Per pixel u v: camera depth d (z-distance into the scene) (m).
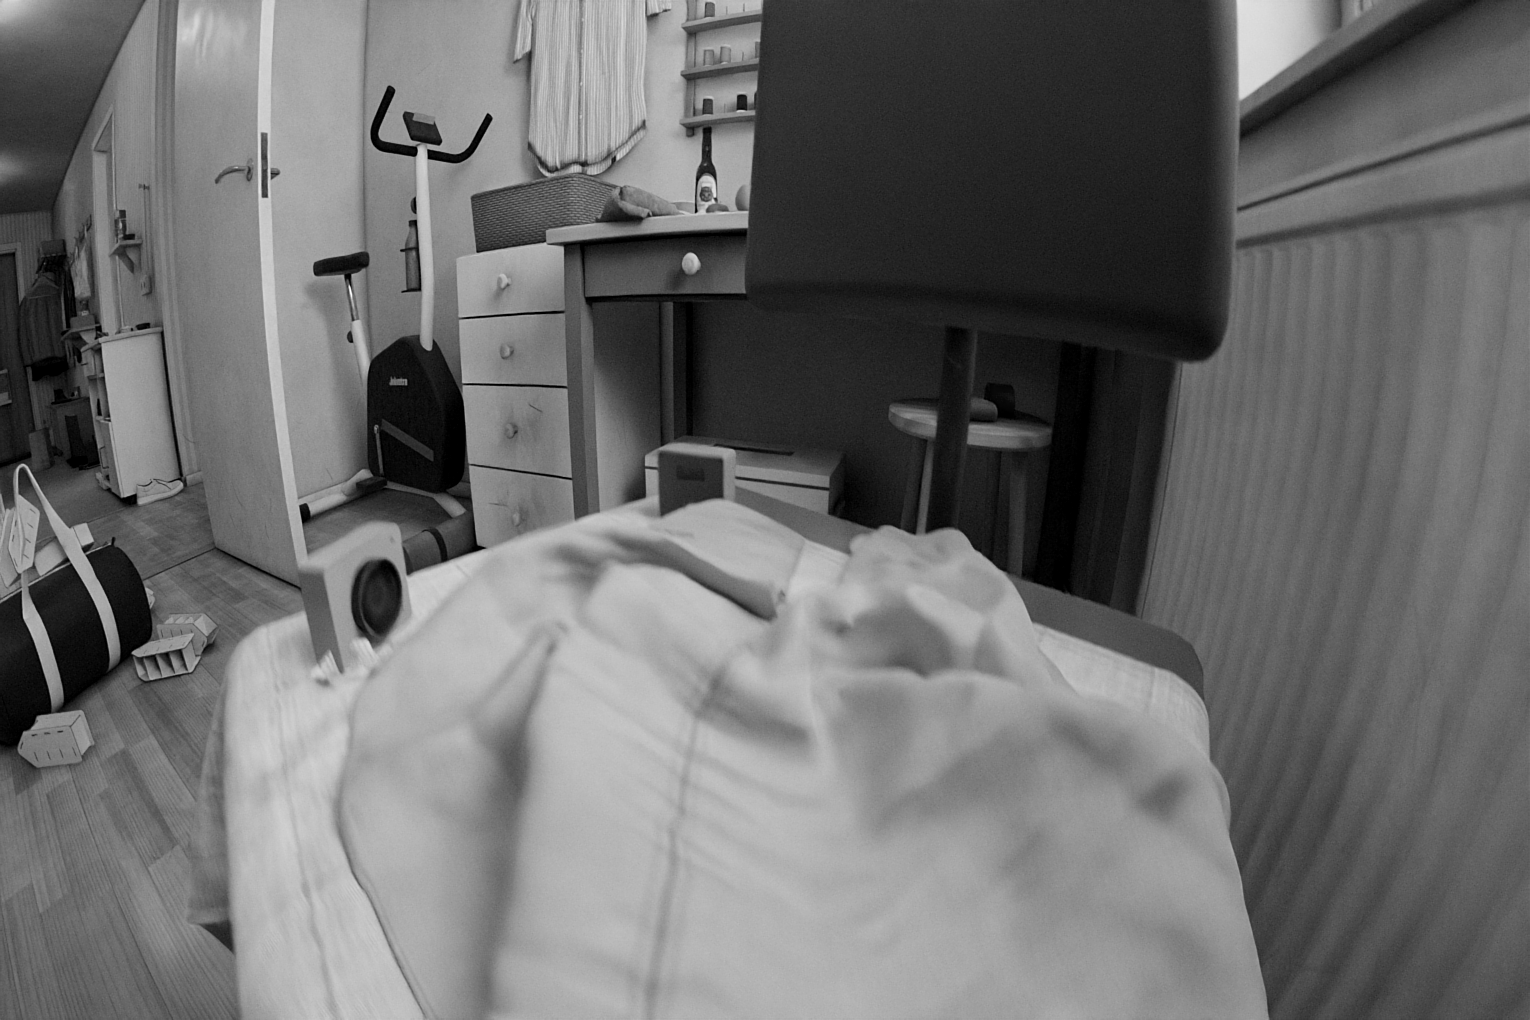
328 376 2.016
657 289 1.056
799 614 0.205
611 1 1.430
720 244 0.994
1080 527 1.348
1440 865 0.149
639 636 0.181
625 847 0.122
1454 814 0.145
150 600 1.130
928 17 0.342
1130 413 0.813
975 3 0.318
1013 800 0.149
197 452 2.321
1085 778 0.142
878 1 0.365
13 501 1.993
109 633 0.851
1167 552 0.586
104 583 0.855
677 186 1.576
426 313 1.626
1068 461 1.315
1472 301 0.152
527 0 1.518
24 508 0.667
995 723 0.159
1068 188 0.301
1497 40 0.142
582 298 1.112
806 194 0.433
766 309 0.495
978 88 0.328
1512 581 0.128
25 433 3.474
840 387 1.562
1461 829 0.141
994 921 0.132
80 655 0.761
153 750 0.722
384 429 1.767
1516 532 0.130
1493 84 0.153
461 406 1.718
